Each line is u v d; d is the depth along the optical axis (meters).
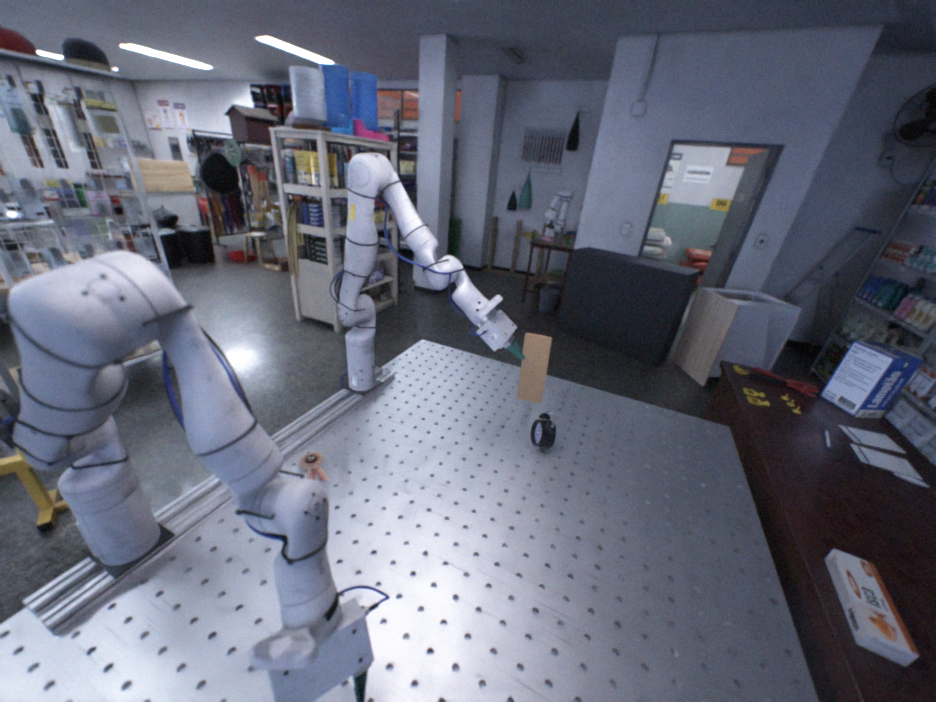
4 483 1.899
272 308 4.301
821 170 3.869
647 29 3.354
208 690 0.567
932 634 0.726
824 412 1.454
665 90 3.550
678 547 0.859
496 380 1.478
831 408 1.486
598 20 3.259
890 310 3.088
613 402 1.401
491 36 3.882
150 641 0.616
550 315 4.862
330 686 0.494
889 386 1.375
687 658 0.658
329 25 3.991
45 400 0.401
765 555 0.859
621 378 3.458
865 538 0.921
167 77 8.145
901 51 3.333
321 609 0.485
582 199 5.781
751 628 0.712
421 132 4.431
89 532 0.644
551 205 5.123
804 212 4.051
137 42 5.415
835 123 3.164
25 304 0.292
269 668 0.440
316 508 0.481
